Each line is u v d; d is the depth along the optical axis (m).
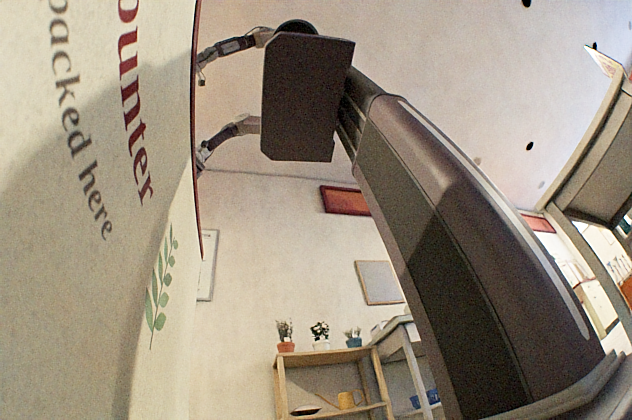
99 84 0.162
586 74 2.238
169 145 0.410
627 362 0.105
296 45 0.636
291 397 1.498
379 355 1.678
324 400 1.414
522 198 4.186
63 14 0.085
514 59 2.245
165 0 0.234
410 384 1.695
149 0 0.194
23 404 0.071
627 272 2.522
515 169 3.604
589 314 2.035
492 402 0.222
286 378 1.585
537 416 0.150
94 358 0.175
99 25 0.130
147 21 0.211
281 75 0.696
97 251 0.199
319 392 1.558
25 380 0.081
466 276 0.298
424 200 0.392
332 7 1.875
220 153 2.844
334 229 2.724
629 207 0.799
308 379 1.610
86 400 0.144
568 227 0.613
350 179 3.388
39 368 0.098
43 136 0.109
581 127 3.000
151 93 0.286
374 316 2.080
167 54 0.306
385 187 0.524
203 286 1.918
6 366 0.068
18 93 0.075
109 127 0.198
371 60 2.291
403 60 2.305
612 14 1.288
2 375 0.062
